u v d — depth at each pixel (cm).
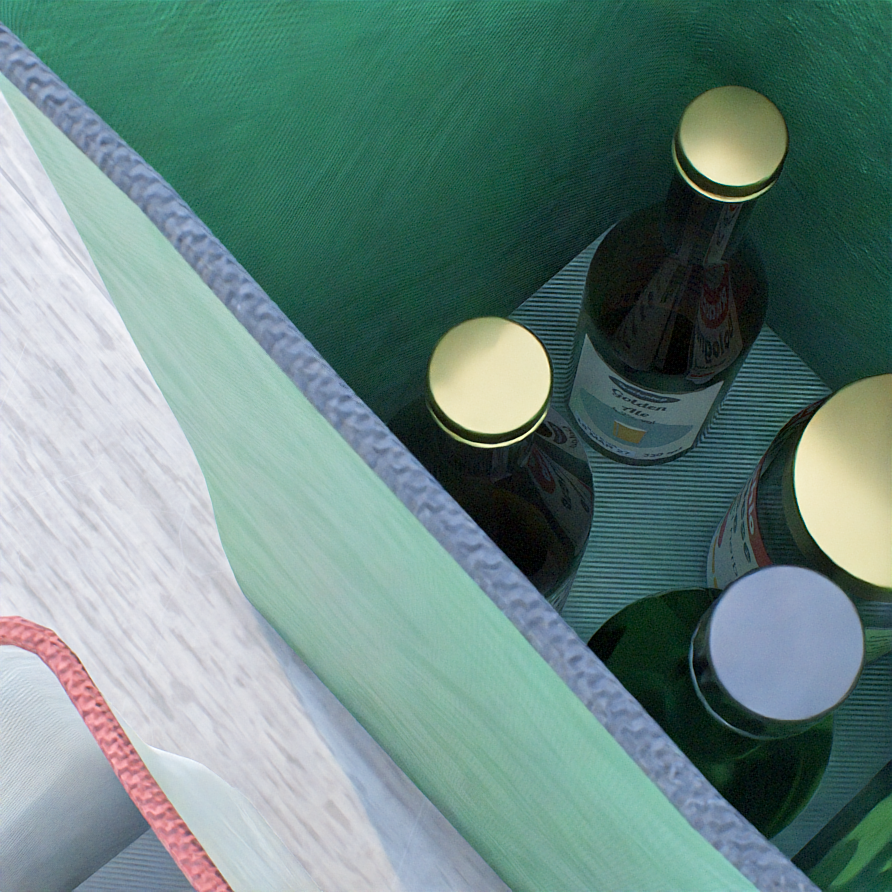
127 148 25.1
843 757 65.4
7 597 67.1
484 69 46.9
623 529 67.7
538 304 70.1
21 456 68.6
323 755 65.6
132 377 69.5
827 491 51.8
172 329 32.0
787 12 51.6
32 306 70.3
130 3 31.4
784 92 55.2
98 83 32.8
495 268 62.2
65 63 31.4
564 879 49.7
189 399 38.0
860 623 36.1
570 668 23.2
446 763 51.9
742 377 69.4
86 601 67.1
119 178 25.0
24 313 70.2
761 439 68.7
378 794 65.3
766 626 36.1
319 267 49.5
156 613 67.0
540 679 27.0
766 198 61.4
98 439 68.8
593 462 68.4
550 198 61.0
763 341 69.8
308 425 28.0
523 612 23.5
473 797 51.9
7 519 68.0
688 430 63.8
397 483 24.1
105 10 31.1
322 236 47.6
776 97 55.9
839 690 35.7
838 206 57.2
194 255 24.8
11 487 68.3
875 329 61.6
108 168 25.1
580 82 52.8
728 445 68.6
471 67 46.2
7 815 46.2
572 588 67.1
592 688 23.1
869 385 52.7
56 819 51.1
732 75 57.3
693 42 56.9
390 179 48.4
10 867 51.9
